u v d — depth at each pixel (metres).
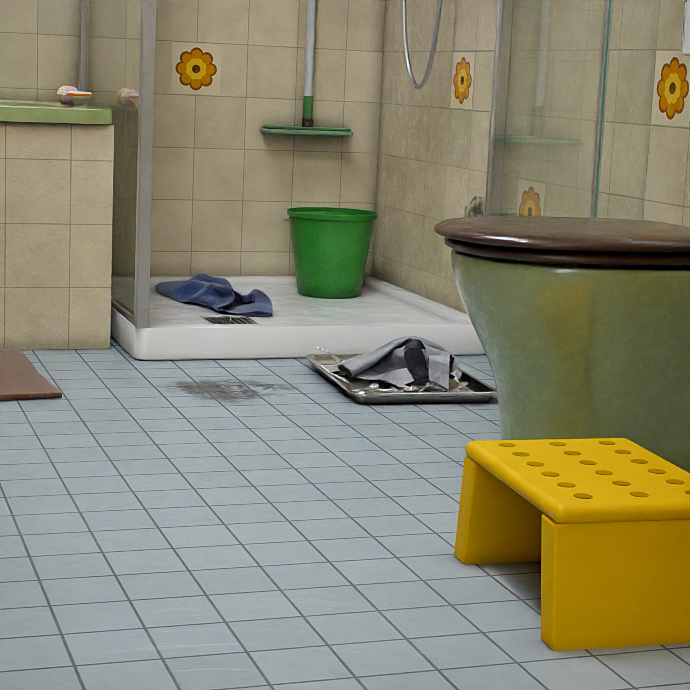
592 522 1.813
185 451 2.686
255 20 4.356
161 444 2.728
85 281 3.589
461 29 3.938
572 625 1.813
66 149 3.520
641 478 1.941
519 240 2.249
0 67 4.150
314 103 4.457
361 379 3.402
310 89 4.388
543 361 2.337
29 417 2.891
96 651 1.743
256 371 3.444
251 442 2.774
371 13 4.463
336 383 3.305
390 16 4.430
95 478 2.481
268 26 4.371
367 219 4.256
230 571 2.047
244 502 2.381
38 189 3.515
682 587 1.849
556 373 2.342
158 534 2.196
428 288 4.181
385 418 3.023
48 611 1.864
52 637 1.780
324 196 4.518
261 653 1.760
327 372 3.335
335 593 1.978
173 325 3.545
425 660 1.762
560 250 2.267
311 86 4.388
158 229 4.374
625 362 2.334
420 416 3.055
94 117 3.516
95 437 2.758
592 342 2.309
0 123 3.461
